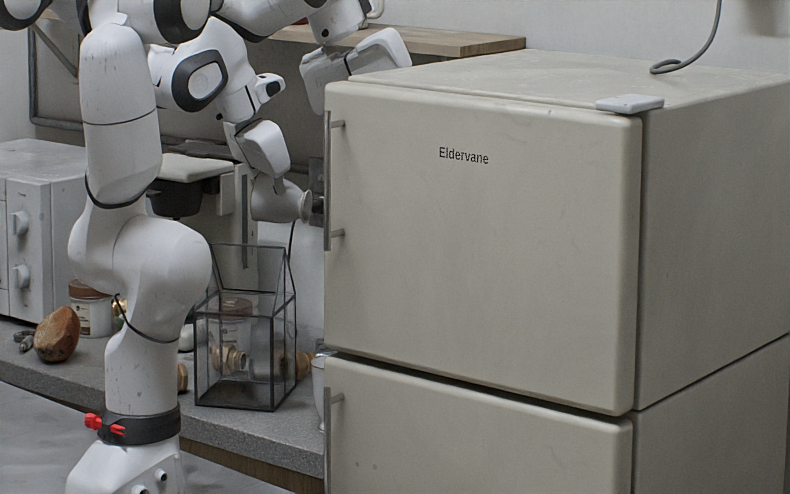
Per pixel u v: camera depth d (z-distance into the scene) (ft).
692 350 8.281
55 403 10.045
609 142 7.578
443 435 8.376
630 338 7.744
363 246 8.535
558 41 10.264
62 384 10.464
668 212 7.917
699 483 8.513
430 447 8.436
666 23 9.794
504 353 8.084
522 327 8.000
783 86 8.834
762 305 8.907
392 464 8.603
